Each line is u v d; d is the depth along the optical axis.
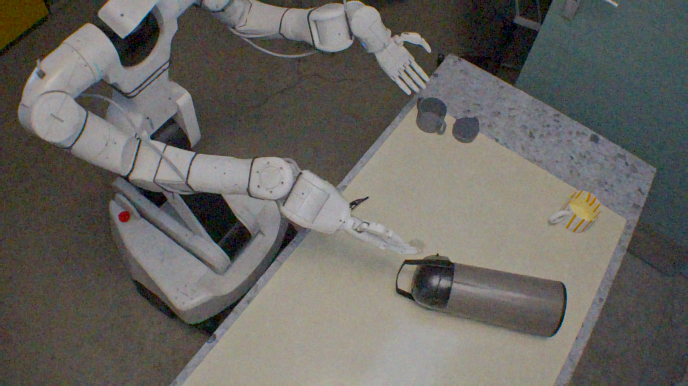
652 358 1.924
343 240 1.300
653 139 1.677
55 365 1.781
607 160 1.483
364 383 1.122
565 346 1.186
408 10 2.883
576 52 1.626
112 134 1.014
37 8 2.568
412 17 2.854
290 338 1.165
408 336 1.183
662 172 1.749
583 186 1.430
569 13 1.532
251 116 2.428
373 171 1.411
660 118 1.601
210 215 1.538
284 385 1.110
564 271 1.289
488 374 1.145
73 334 1.849
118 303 1.928
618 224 1.370
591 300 1.250
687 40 1.358
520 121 1.537
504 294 1.116
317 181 0.994
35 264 1.980
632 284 2.092
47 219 2.088
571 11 1.523
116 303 1.927
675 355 1.932
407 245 1.130
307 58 2.641
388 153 1.445
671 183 1.757
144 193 1.693
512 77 2.664
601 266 1.301
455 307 1.135
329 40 1.197
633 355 1.929
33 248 2.015
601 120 1.760
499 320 1.131
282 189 0.997
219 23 2.744
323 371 1.131
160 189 1.110
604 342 1.955
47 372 1.764
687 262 1.976
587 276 1.284
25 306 1.886
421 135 1.484
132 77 1.041
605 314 2.017
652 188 1.829
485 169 1.437
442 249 1.303
